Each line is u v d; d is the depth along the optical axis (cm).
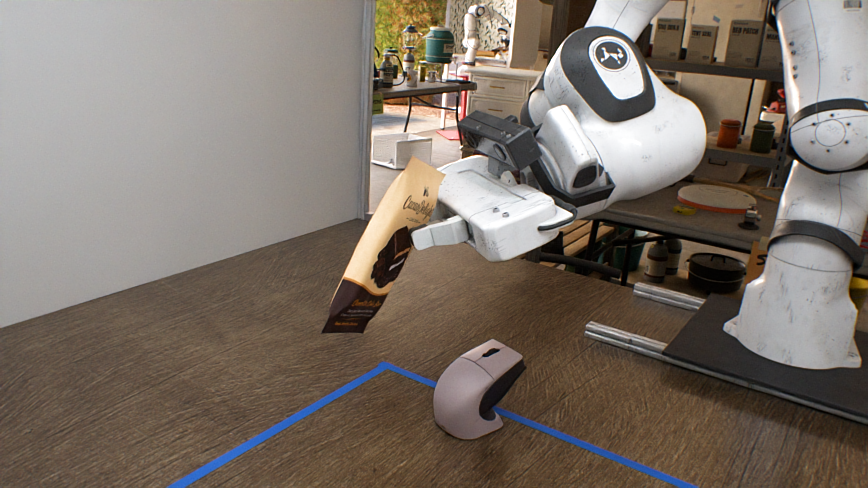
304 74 139.0
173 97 115.5
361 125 156.2
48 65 97.8
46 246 103.4
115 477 71.5
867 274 192.2
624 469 78.3
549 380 96.3
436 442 80.8
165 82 113.6
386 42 948.4
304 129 142.4
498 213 60.3
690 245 446.3
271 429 81.1
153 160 115.0
